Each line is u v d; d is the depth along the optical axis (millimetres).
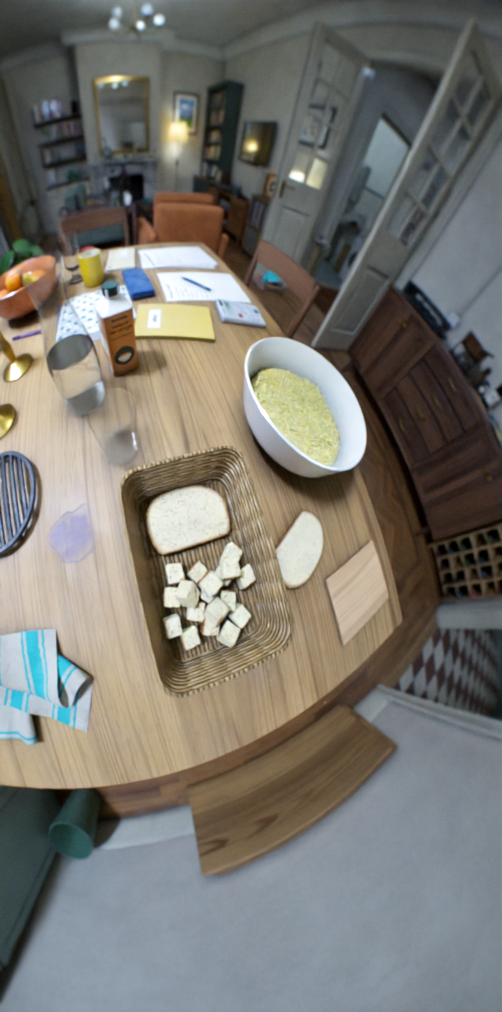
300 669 282
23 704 230
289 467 311
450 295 557
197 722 258
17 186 1496
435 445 879
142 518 333
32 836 380
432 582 1063
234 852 385
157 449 374
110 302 290
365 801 354
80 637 285
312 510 359
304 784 543
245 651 252
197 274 590
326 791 466
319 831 354
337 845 271
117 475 358
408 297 760
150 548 322
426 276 665
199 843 449
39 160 1427
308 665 283
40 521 329
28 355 434
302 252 1697
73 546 321
